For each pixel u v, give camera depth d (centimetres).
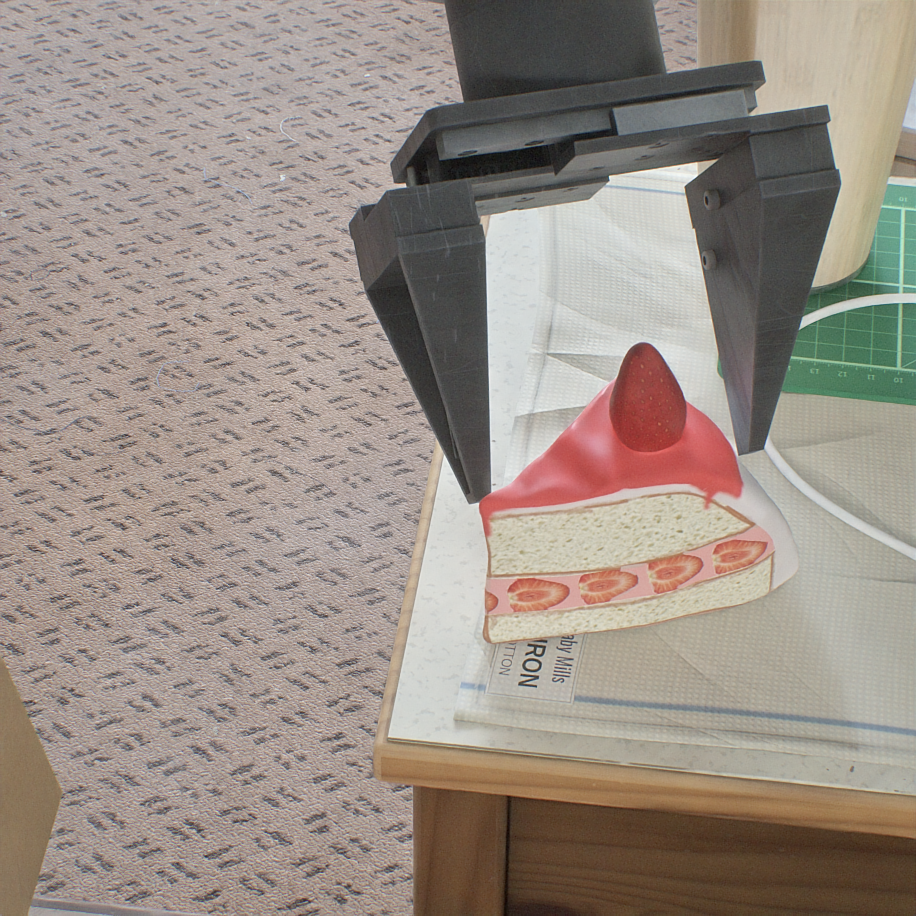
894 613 74.1
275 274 205.3
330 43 234.2
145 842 157.5
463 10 68.1
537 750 69.7
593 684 71.6
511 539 69.5
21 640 171.6
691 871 74.6
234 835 158.1
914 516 77.5
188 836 158.0
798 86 78.9
